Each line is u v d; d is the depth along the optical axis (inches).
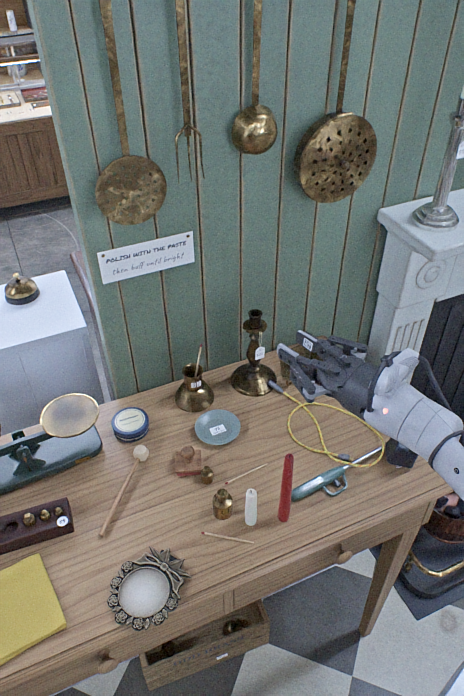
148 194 38.68
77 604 37.24
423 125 46.36
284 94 39.64
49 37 31.42
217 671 62.84
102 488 43.95
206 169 40.59
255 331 47.68
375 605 59.16
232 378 52.44
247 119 38.02
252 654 64.14
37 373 53.45
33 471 43.96
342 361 31.61
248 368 51.44
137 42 33.56
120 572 38.27
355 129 41.39
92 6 31.42
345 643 64.96
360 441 47.25
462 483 26.16
